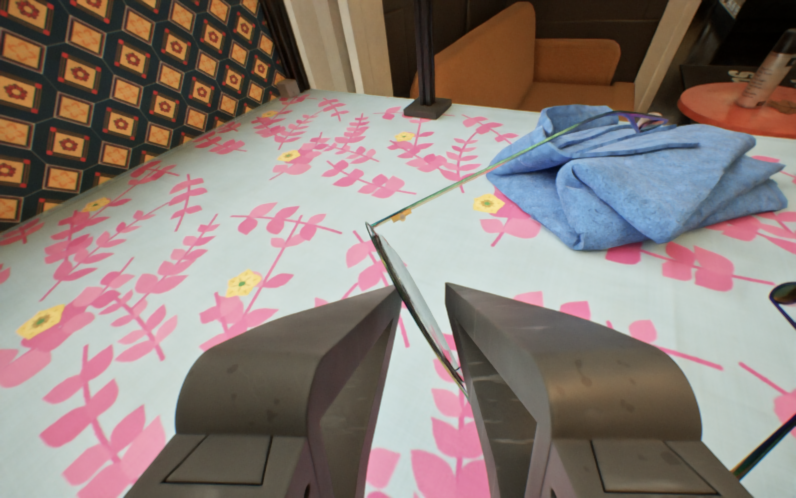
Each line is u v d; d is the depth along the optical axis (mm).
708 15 3973
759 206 239
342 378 52
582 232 227
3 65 304
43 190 353
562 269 230
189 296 246
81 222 340
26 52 314
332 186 344
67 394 196
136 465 163
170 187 378
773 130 828
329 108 523
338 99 552
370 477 150
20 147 329
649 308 200
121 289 259
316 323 60
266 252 275
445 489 144
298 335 53
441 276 236
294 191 344
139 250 294
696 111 947
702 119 928
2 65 304
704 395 161
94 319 238
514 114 435
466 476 146
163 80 421
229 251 281
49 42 325
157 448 168
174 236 305
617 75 1575
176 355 208
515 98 1338
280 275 253
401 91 966
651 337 186
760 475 137
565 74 1556
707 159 233
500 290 221
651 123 140
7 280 281
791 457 140
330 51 713
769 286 203
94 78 362
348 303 78
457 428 161
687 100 1008
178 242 297
